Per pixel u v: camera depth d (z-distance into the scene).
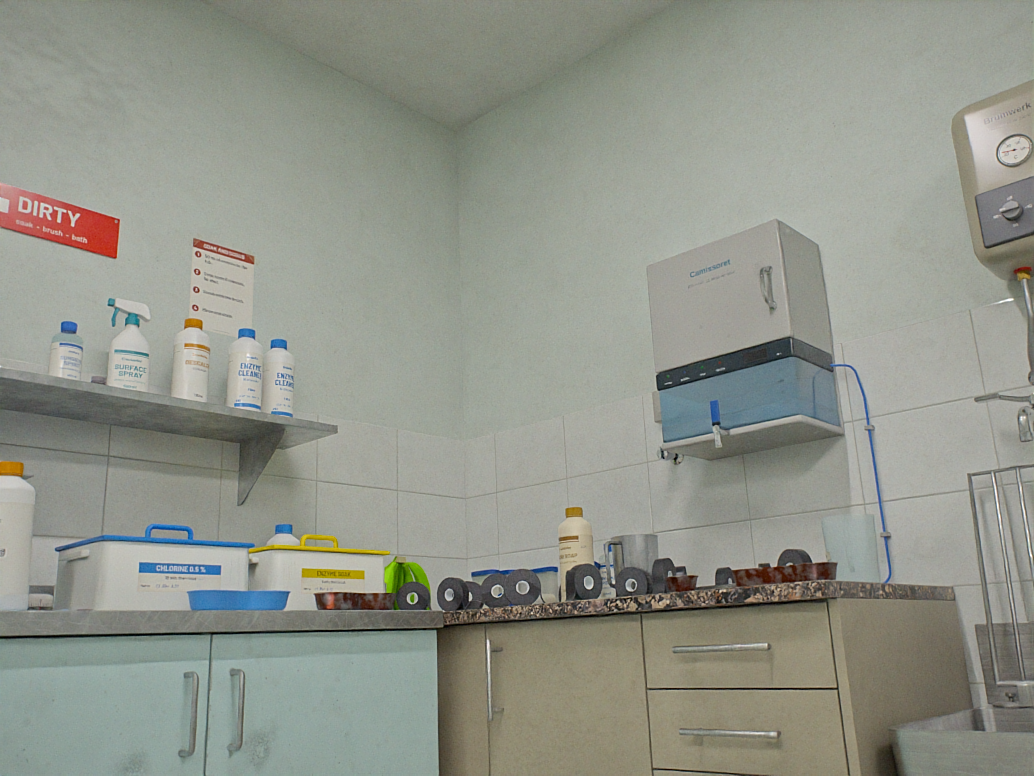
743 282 2.187
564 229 2.956
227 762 1.629
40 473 2.083
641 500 2.559
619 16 2.844
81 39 2.395
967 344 2.025
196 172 2.565
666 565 1.927
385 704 1.904
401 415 2.930
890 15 2.293
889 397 2.125
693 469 2.459
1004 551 1.845
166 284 2.423
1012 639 1.854
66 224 2.252
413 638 1.995
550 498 2.793
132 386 2.128
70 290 2.230
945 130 2.146
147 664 1.563
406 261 3.096
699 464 2.449
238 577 1.864
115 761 1.492
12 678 1.409
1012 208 1.789
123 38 2.486
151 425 2.248
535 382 2.929
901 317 2.143
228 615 1.667
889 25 2.291
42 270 2.191
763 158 2.480
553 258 2.968
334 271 2.855
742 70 2.578
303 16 2.784
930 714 1.715
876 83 2.288
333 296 2.830
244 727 1.667
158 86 2.534
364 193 3.021
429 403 3.032
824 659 1.531
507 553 2.880
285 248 2.735
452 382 3.133
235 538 2.405
